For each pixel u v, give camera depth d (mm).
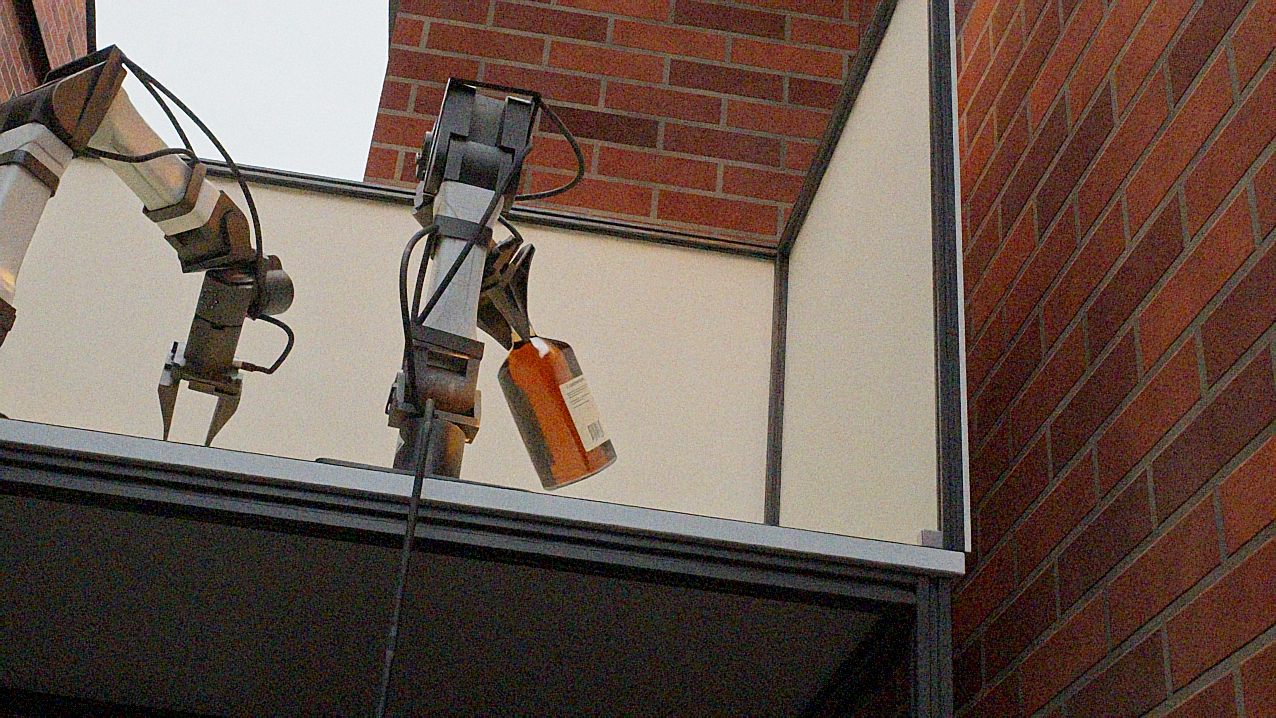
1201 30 1401
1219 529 1235
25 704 1998
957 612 1875
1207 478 1268
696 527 1384
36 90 1620
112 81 1627
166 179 1712
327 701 1914
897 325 1765
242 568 1548
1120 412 1466
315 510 1364
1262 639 1143
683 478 2318
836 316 2094
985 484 1837
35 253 2362
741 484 2326
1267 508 1163
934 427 1560
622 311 2447
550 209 2692
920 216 1732
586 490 2288
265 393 2298
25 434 1345
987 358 1898
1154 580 1341
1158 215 1441
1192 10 1427
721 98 2860
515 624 1614
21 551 1566
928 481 1554
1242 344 1240
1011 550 1715
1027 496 1688
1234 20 1336
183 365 1778
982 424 1881
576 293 2452
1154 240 1443
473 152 1590
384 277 2421
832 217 2215
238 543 1492
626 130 2797
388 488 1364
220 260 1773
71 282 2346
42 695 2000
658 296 2469
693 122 2825
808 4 3001
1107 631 1425
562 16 2910
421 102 2772
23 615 1739
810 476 2113
